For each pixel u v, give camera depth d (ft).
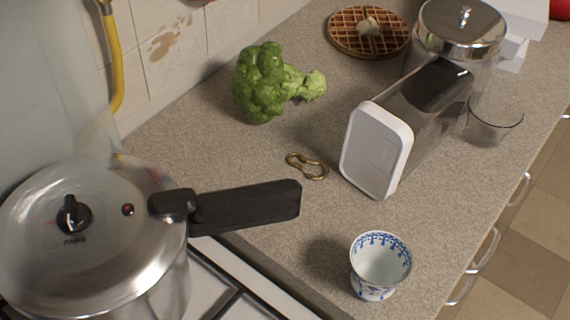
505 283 5.810
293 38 3.662
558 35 3.810
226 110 3.186
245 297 2.608
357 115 2.561
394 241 2.362
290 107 3.224
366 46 3.575
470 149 3.063
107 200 2.037
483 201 2.825
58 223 1.928
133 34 2.705
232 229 2.195
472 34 2.859
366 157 2.676
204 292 2.617
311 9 3.892
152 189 2.093
